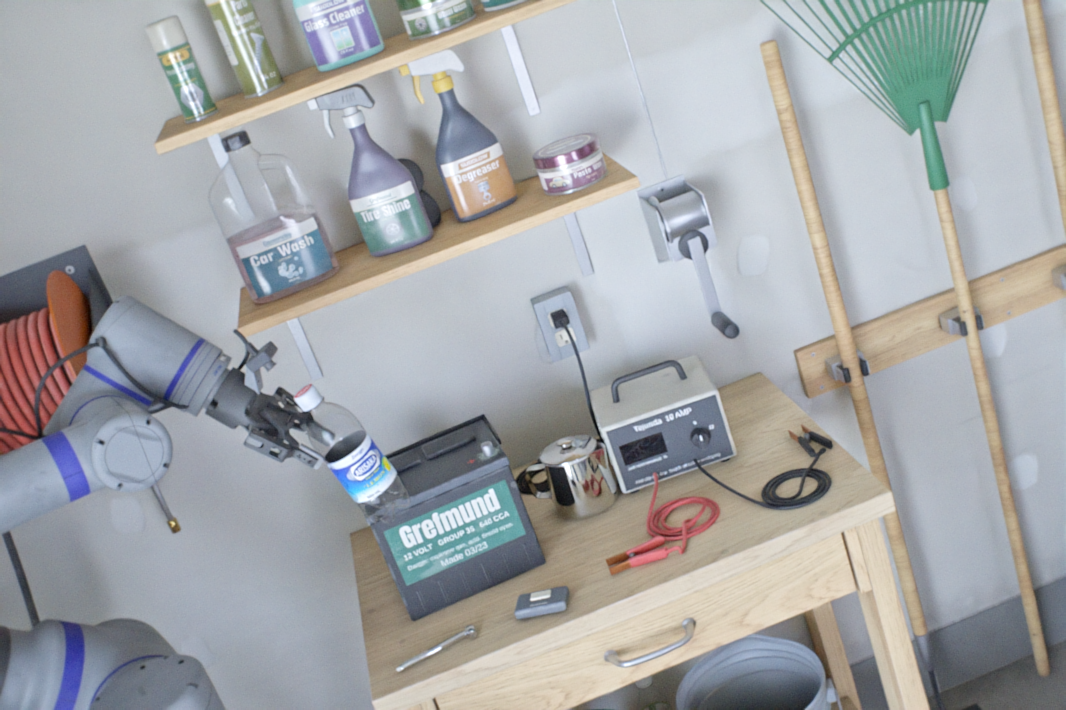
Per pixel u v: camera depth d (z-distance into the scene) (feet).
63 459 5.133
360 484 5.872
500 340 7.662
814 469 6.754
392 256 6.814
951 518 8.702
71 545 7.545
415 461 6.791
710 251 7.743
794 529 6.340
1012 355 8.388
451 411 7.745
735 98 7.470
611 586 6.405
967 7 7.278
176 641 7.872
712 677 8.042
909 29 7.256
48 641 5.678
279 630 7.985
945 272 8.099
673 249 7.302
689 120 7.458
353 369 7.541
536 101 7.230
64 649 5.668
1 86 6.675
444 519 6.562
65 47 6.676
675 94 7.393
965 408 8.447
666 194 7.562
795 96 7.537
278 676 8.086
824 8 7.112
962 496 8.663
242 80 6.523
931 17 7.546
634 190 7.528
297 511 7.756
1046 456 8.693
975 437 8.534
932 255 8.044
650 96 7.368
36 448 5.141
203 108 6.393
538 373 7.778
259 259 6.675
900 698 6.952
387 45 6.684
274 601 7.916
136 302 5.721
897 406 8.341
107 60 6.737
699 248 7.257
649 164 7.495
